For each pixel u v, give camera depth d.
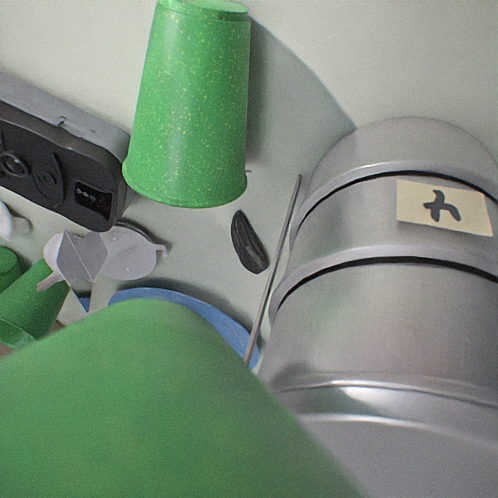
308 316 0.158
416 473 0.131
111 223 0.310
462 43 0.199
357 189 0.199
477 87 0.213
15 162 0.282
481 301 0.138
